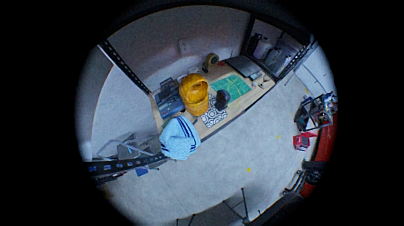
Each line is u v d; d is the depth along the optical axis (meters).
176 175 1.030
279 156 1.052
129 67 0.324
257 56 0.671
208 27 0.386
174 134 0.422
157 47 0.349
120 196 0.634
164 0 0.103
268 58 0.574
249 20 0.383
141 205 0.665
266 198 0.734
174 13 0.219
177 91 0.542
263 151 1.136
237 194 0.861
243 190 0.883
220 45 0.583
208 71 0.655
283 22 0.199
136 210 0.572
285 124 1.304
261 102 1.539
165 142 0.342
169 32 0.309
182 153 0.363
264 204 0.680
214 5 0.226
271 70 0.612
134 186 0.838
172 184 0.957
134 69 0.359
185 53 0.480
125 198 0.649
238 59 0.684
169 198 0.833
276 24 0.258
